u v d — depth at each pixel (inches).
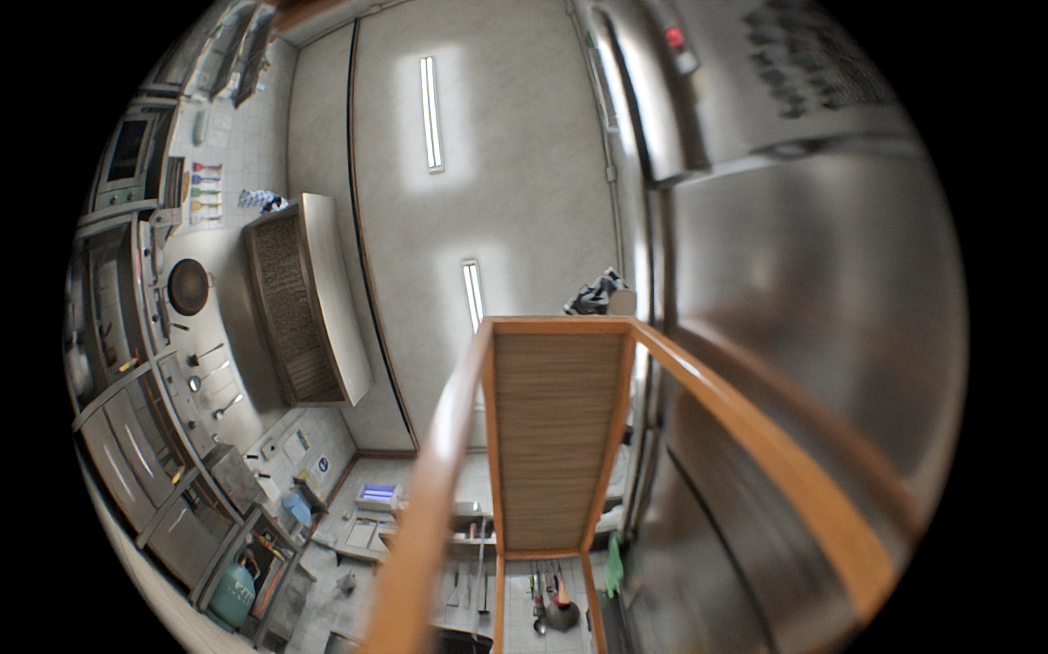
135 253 11.58
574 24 57.20
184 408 24.55
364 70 62.11
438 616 45.58
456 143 75.52
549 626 41.96
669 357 15.34
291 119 65.67
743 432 8.55
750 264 9.73
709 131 10.23
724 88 7.43
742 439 8.55
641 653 18.65
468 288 88.65
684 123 11.97
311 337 82.24
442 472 7.10
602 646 18.03
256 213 62.03
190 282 37.03
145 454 11.67
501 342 23.18
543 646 36.97
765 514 8.18
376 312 91.41
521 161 77.97
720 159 10.36
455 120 72.66
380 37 56.32
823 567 3.22
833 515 3.12
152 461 12.85
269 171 63.98
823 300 5.77
